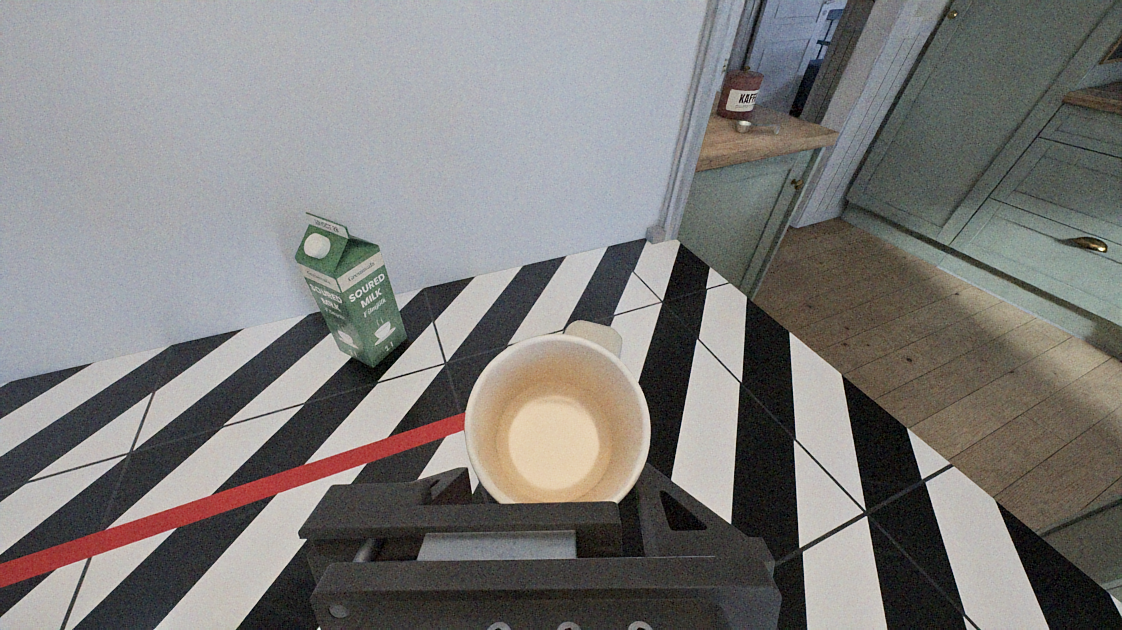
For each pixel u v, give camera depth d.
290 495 0.434
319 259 0.467
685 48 0.613
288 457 0.466
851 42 2.767
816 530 0.412
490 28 0.501
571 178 0.680
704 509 0.135
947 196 2.078
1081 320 1.810
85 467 0.455
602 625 0.083
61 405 0.517
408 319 0.644
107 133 0.428
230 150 0.478
